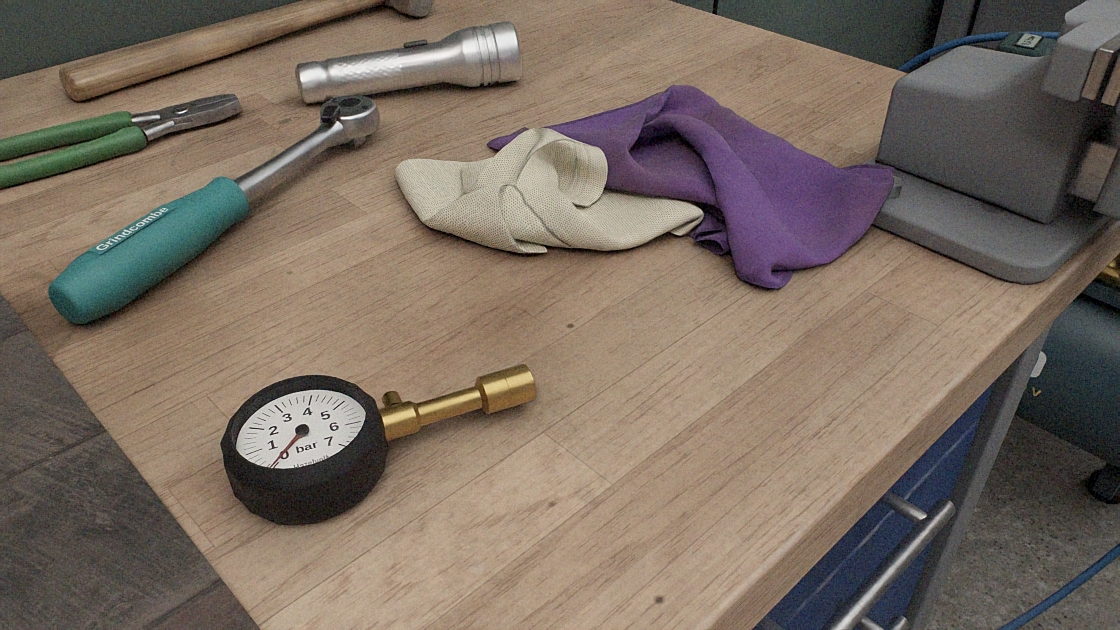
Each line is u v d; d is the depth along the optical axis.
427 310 0.457
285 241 0.510
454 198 0.532
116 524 0.346
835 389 0.407
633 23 0.790
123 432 0.389
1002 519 1.452
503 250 0.501
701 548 0.337
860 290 0.468
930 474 0.651
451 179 0.551
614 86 0.681
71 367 0.423
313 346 0.435
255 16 0.743
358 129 0.582
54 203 0.546
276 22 0.745
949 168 0.515
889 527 0.633
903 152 0.532
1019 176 0.487
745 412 0.396
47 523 0.347
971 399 0.447
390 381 0.414
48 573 0.328
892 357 0.425
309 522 0.345
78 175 0.574
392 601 0.320
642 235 0.494
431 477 0.367
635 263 0.490
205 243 0.489
